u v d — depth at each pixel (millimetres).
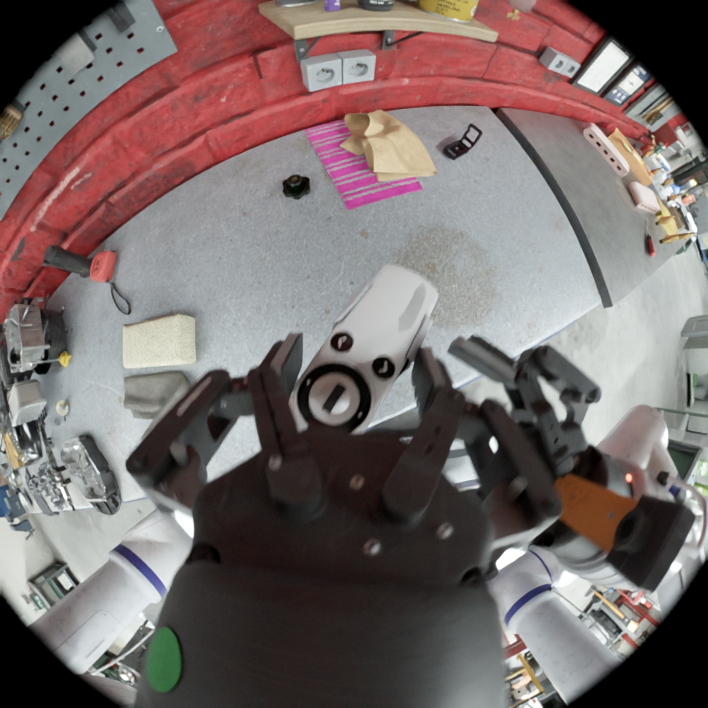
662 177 474
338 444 78
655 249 472
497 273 470
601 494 74
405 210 472
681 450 722
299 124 473
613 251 470
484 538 50
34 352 337
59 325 434
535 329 468
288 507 53
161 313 470
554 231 471
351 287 470
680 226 416
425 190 473
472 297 470
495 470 81
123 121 240
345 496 63
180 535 452
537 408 114
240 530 51
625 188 475
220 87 286
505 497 66
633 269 470
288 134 496
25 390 348
